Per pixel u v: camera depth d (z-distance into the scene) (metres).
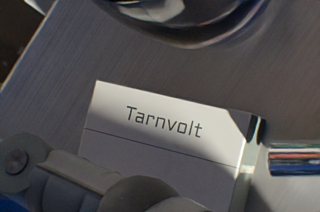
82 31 0.379
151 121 0.326
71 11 0.383
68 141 0.375
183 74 0.355
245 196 0.331
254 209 0.334
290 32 0.337
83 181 0.163
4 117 0.391
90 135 0.337
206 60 0.351
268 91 0.338
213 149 0.314
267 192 0.333
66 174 0.166
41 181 0.167
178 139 0.320
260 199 0.334
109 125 0.334
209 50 0.351
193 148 0.317
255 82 0.341
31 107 0.386
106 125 0.334
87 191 0.161
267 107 0.337
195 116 0.318
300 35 0.335
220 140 0.313
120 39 0.370
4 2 1.456
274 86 0.337
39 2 1.044
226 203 0.309
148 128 0.326
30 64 0.389
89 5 0.379
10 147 0.176
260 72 0.340
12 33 1.441
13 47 1.436
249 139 0.314
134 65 0.365
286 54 0.337
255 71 0.341
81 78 0.376
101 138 0.335
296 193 0.328
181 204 0.151
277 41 0.339
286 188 0.330
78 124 0.374
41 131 0.382
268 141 0.335
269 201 0.332
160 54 0.361
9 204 0.360
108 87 0.336
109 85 0.336
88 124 0.338
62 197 0.163
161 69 0.360
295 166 0.294
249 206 0.335
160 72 0.360
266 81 0.339
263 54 0.341
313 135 0.328
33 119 0.384
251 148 0.321
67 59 0.380
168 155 0.321
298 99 0.332
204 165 0.314
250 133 0.313
